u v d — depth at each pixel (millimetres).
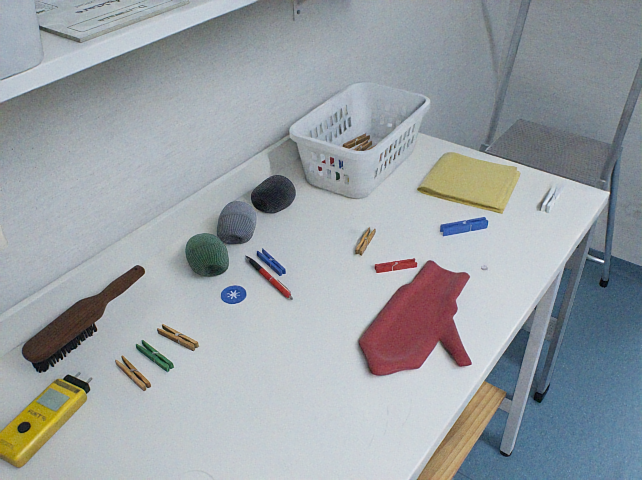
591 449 1791
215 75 1146
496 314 1002
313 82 1395
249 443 824
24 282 975
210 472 792
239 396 884
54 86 898
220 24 1111
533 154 1822
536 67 2186
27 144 896
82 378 914
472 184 1276
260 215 1226
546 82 2191
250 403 875
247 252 1137
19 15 549
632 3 1907
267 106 1297
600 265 2412
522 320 1002
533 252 1122
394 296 1020
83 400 870
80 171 985
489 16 2038
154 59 1023
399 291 1028
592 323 2180
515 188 1285
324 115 1334
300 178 1329
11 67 563
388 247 1141
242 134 1265
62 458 811
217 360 937
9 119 861
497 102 1818
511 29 2172
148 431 841
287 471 791
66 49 619
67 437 836
